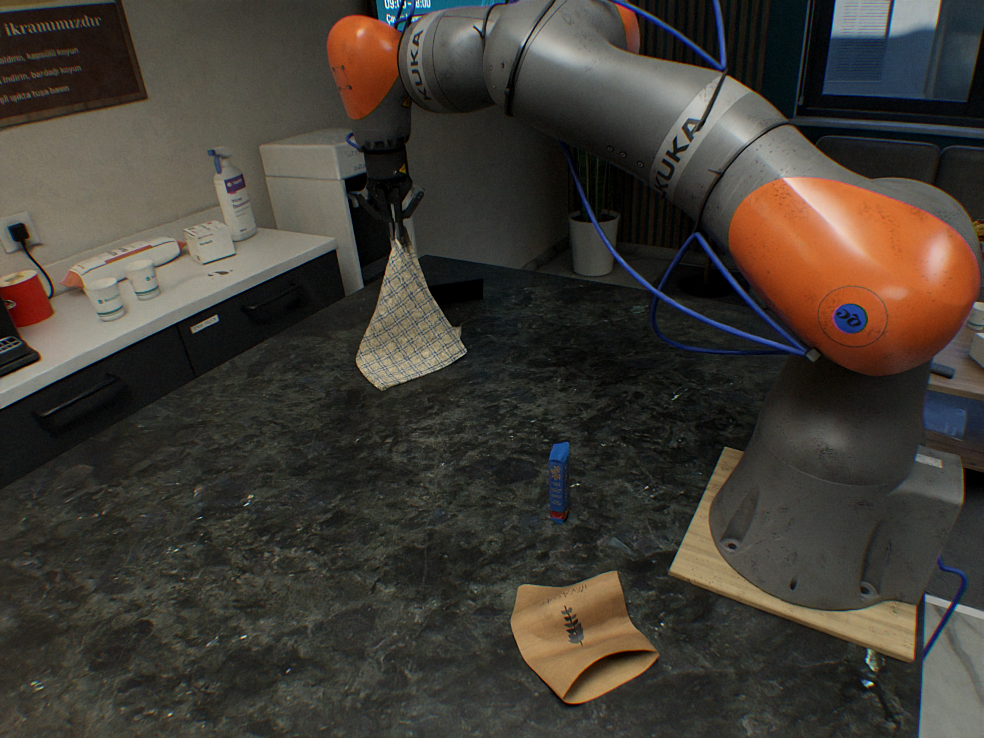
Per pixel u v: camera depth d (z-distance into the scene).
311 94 1.996
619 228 3.836
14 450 1.048
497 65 0.600
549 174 3.637
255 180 1.891
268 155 1.810
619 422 0.978
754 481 0.660
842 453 0.568
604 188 3.759
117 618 0.695
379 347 1.176
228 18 1.669
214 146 1.738
